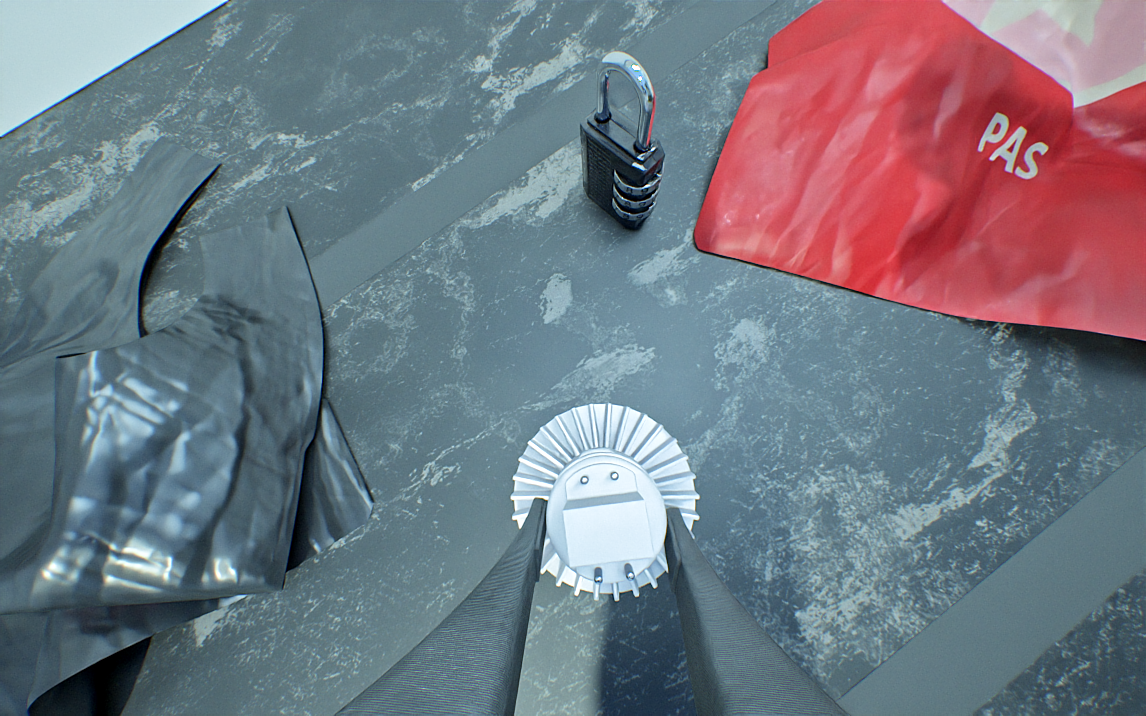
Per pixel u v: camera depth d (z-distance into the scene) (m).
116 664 0.190
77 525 0.144
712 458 0.188
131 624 0.164
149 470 0.155
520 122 0.239
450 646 0.080
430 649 0.080
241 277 0.222
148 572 0.155
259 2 0.279
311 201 0.239
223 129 0.257
